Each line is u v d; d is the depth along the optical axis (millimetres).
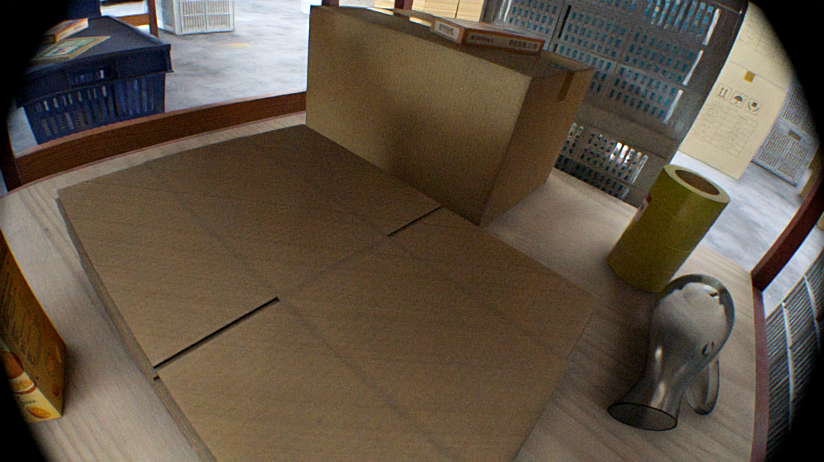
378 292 342
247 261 343
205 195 409
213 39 2139
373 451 233
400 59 603
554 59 681
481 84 533
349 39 652
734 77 1734
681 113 764
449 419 259
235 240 361
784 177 2277
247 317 300
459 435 251
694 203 507
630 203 917
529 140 610
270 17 2974
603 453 375
